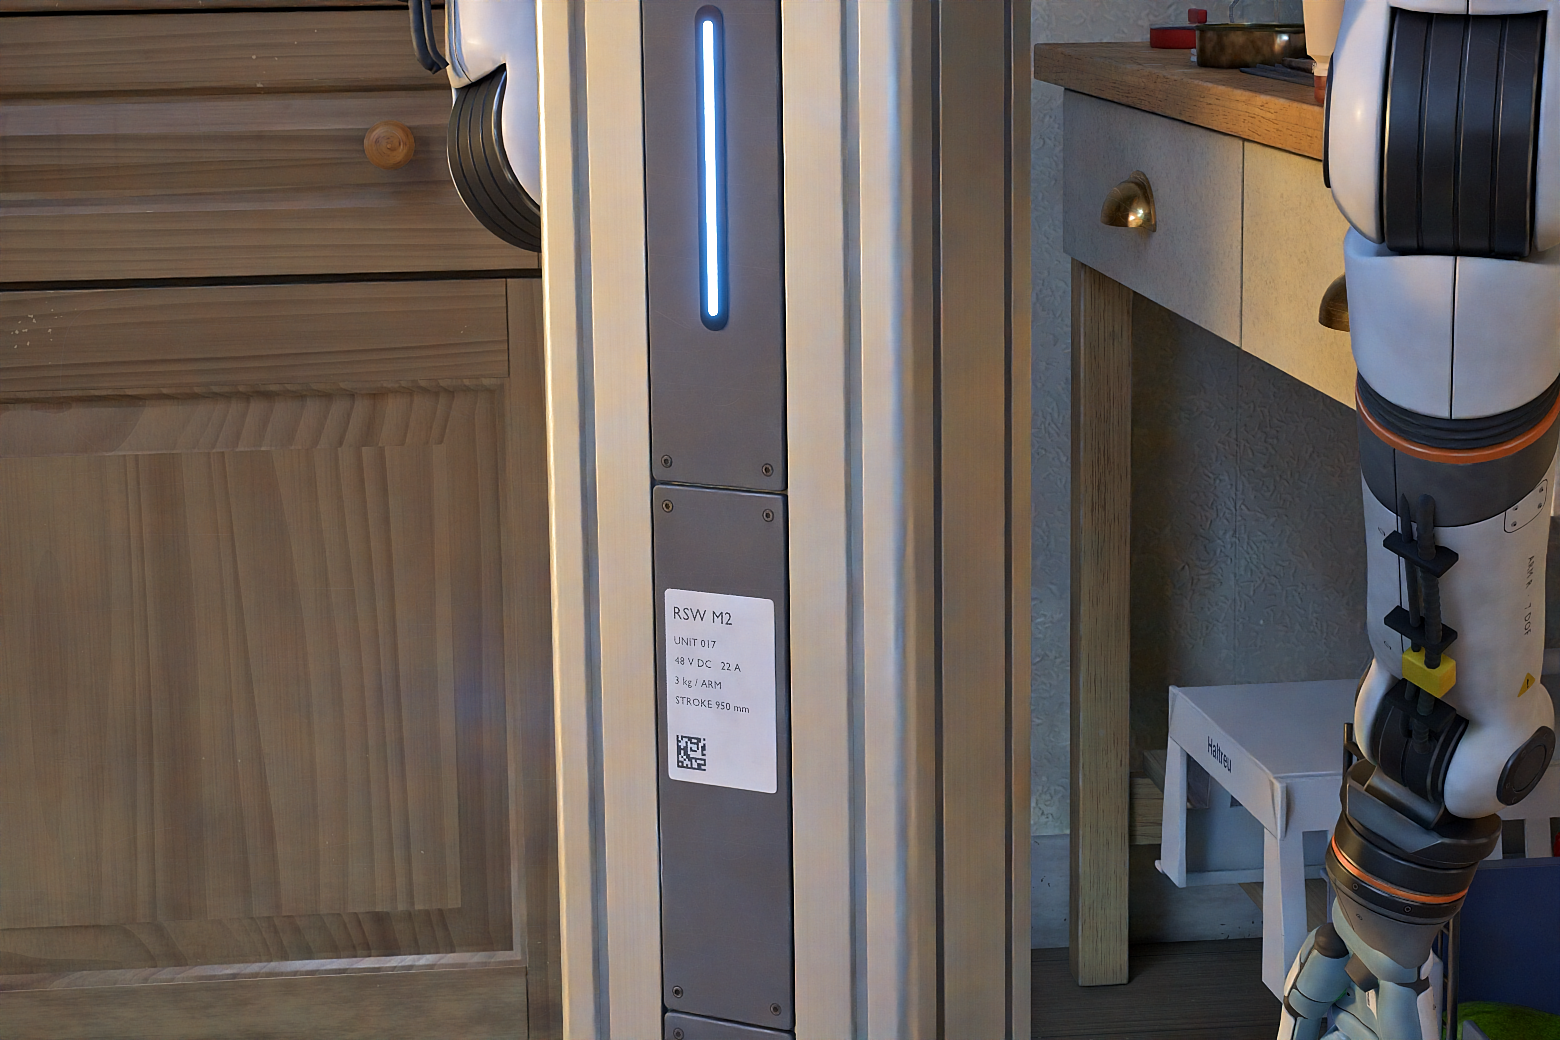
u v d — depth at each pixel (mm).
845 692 1199
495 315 2262
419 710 2308
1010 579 1257
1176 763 2337
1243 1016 2690
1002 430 1237
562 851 1276
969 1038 1255
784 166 1174
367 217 2239
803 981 1229
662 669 1237
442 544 2288
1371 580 1284
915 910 1205
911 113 1151
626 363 1222
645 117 1199
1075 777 2749
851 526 1190
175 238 2227
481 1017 2354
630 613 1240
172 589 2272
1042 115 2750
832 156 1163
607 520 1238
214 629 2281
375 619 2292
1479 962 1974
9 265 2217
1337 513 2845
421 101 2236
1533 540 1239
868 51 1149
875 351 1168
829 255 1171
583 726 1260
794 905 1226
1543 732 1328
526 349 2268
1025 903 1291
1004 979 1279
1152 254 2316
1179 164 2224
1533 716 1319
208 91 2216
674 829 1246
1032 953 2858
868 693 1194
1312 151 1846
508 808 2336
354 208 2237
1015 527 1254
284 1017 2337
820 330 1178
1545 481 1219
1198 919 2883
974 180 1199
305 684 2295
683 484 1223
